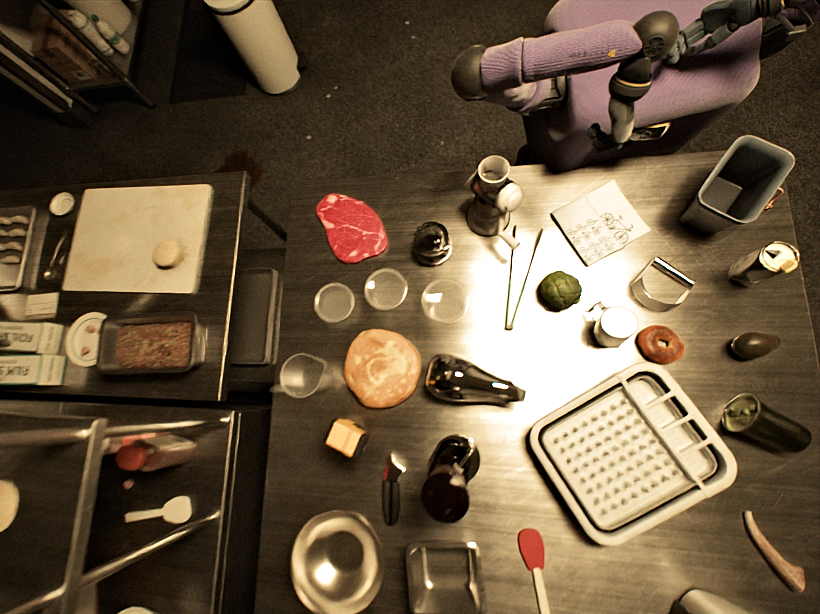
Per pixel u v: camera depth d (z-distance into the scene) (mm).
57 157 2783
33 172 2799
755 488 938
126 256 1365
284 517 1136
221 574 1125
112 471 1225
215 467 1164
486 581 1006
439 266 1197
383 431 1130
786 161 947
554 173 1186
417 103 2311
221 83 2621
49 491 726
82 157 2737
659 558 946
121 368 1248
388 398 1103
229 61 2646
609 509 953
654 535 957
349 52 2478
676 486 935
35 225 1492
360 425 1146
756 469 945
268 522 1141
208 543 1123
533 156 1290
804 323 986
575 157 1084
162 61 2774
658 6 900
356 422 1150
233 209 1334
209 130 2569
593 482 970
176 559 1131
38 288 1428
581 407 994
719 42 798
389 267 1227
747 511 923
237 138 2512
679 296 1053
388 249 1240
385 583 1050
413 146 2259
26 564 705
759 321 1005
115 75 2484
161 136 2637
